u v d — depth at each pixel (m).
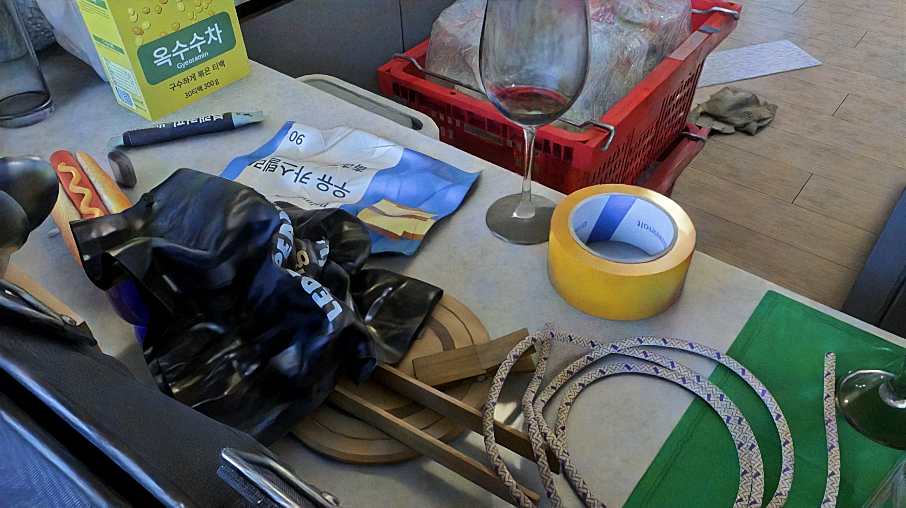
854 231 1.887
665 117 1.509
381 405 0.459
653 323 0.519
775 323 0.515
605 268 0.495
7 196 0.303
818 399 0.465
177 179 0.491
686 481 0.423
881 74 2.504
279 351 0.446
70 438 0.349
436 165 0.665
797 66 2.560
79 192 0.571
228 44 0.782
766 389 0.464
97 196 0.577
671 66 1.297
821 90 2.435
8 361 0.210
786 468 0.422
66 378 0.226
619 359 0.494
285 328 0.452
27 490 0.191
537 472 0.431
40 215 0.333
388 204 0.627
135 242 0.404
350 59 1.356
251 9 1.179
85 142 0.721
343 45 1.326
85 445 0.357
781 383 0.475
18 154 0.707
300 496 0.192
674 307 0.530
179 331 0.438
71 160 0.601
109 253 0.394
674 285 0.510
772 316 0.520
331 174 0.644
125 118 0.754
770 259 1.815
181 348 0.438
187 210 0.466
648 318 0.522
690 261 0.513
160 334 0.426
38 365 0.223
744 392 0.470
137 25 0.691
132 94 0.740
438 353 0.477
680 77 1.336
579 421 0.457
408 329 0.495
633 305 0.508
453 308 0.521
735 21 1.496
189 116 0.754
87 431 0.184
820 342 0.501
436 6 1.498
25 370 0.206
